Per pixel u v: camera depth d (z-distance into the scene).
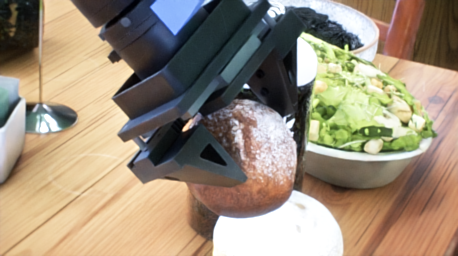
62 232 0.839
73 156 0.964
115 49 0.629
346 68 1.031
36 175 0.924
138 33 0.610
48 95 1.086
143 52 0.616
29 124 1.006
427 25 2.664
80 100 1.081
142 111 0.629
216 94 0.620
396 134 0.925
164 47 0.613
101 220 0.862
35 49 1.203
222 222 0.764
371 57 1.190
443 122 1.105
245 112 0.660
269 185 0.655
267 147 0.650
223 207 0.667
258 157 0.649
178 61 0.602
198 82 0.601
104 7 0.607
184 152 0.615
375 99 0.943
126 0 0.604
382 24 1.712
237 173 0.635
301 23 0.660
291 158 0.664
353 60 1.036
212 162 0.625
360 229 0.883
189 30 0.616
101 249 0.821
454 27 2.704
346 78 0.974
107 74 1.151
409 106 0.997
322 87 0.958
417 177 0.981
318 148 0.922
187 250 0.830
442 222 0.905
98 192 0.905
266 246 0.735
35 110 1.022
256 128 0.651
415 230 0.888
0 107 0.903
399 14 1.677
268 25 0.655
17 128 0.925
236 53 0.628
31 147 0.973
